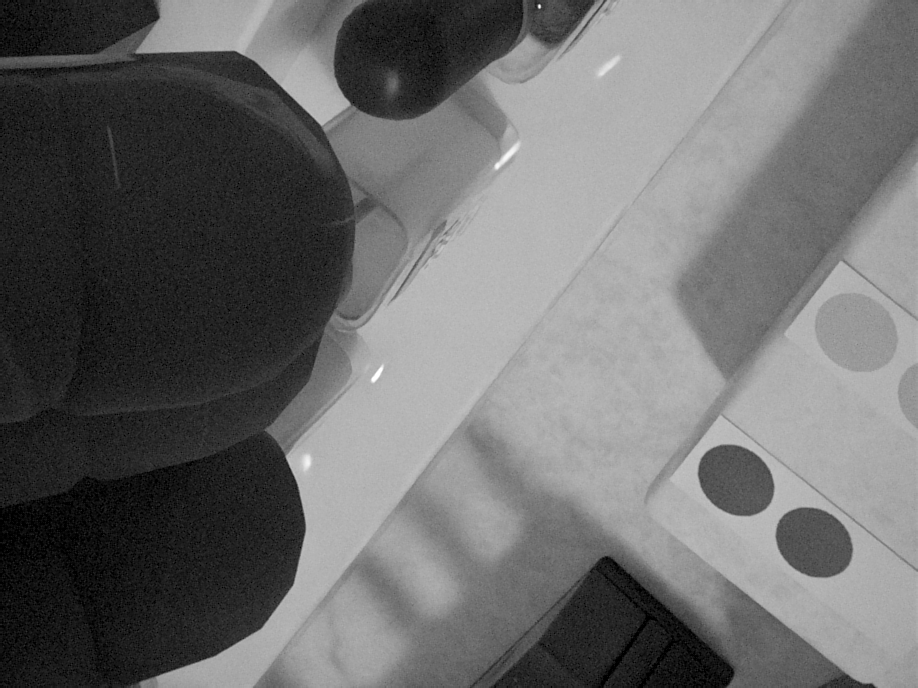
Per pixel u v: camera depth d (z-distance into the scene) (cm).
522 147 38.4
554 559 46.4
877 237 34.0
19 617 10.3
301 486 44.6
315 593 45.9
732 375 42.2
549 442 45.0
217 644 10.8
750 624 44.7
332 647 50.8
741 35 35.4
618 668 43.6
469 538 47.3
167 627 10.6
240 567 10.6
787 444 36.6
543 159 38.3
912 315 34.3
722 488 37.6
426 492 47.2
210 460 10.6
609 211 38.1
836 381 35.6
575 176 38.1
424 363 41.6
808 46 38.3
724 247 40.9
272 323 7.4
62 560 10.4
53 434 9.0
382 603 49.4
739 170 40.1
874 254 34.2
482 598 47.9
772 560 37.8
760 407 36.5
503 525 46.6
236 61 7.6
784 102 39.0
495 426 45.5
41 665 10.4
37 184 6.9
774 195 39.9
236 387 7.6
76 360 7.1
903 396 35.0
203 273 7.1
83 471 9.3
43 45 33.9
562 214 38.6
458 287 40.4
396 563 48.6
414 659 49.7
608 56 36.7
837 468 36.3
